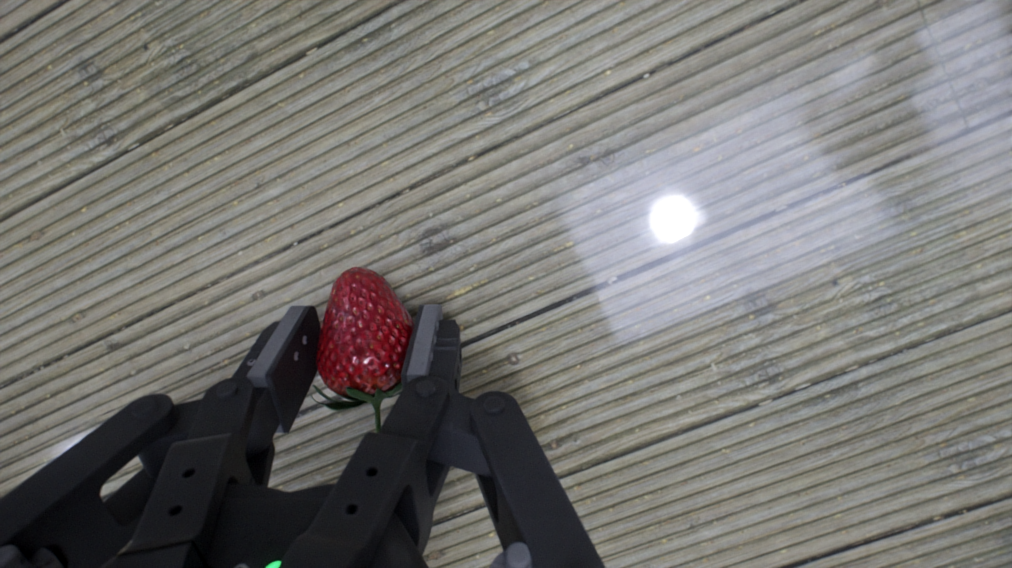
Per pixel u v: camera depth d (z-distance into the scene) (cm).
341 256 19.8
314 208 19.7
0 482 22.7
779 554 19.0
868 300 17.7
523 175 18.6
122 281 21.0
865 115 17.1
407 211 19.3
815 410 18.3
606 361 19.0
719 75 17.5
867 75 17.0
